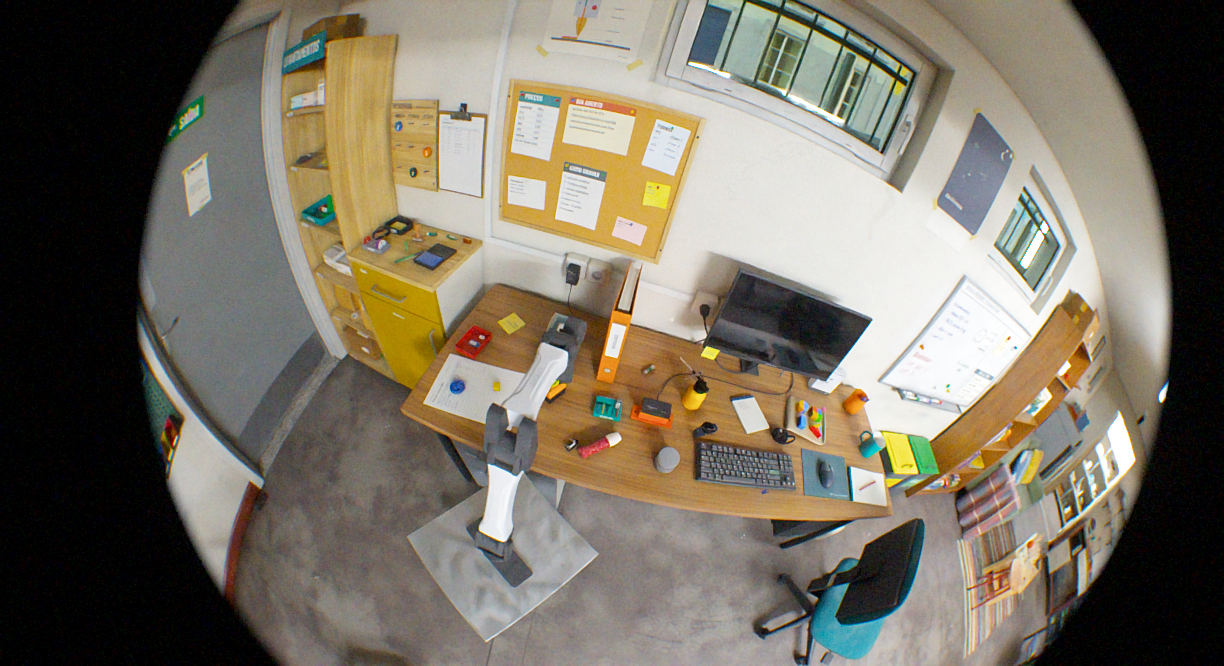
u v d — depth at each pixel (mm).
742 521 1445
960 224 815
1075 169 339
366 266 880
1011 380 1130
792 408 1149
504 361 991
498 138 902
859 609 571
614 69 747
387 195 1000
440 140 892
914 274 989
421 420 744
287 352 952
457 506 636
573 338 681
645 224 1036
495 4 602
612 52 712
